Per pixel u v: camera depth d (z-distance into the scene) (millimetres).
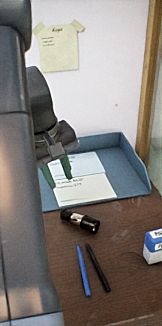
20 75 344
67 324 767
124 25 1077
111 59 1122
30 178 350
